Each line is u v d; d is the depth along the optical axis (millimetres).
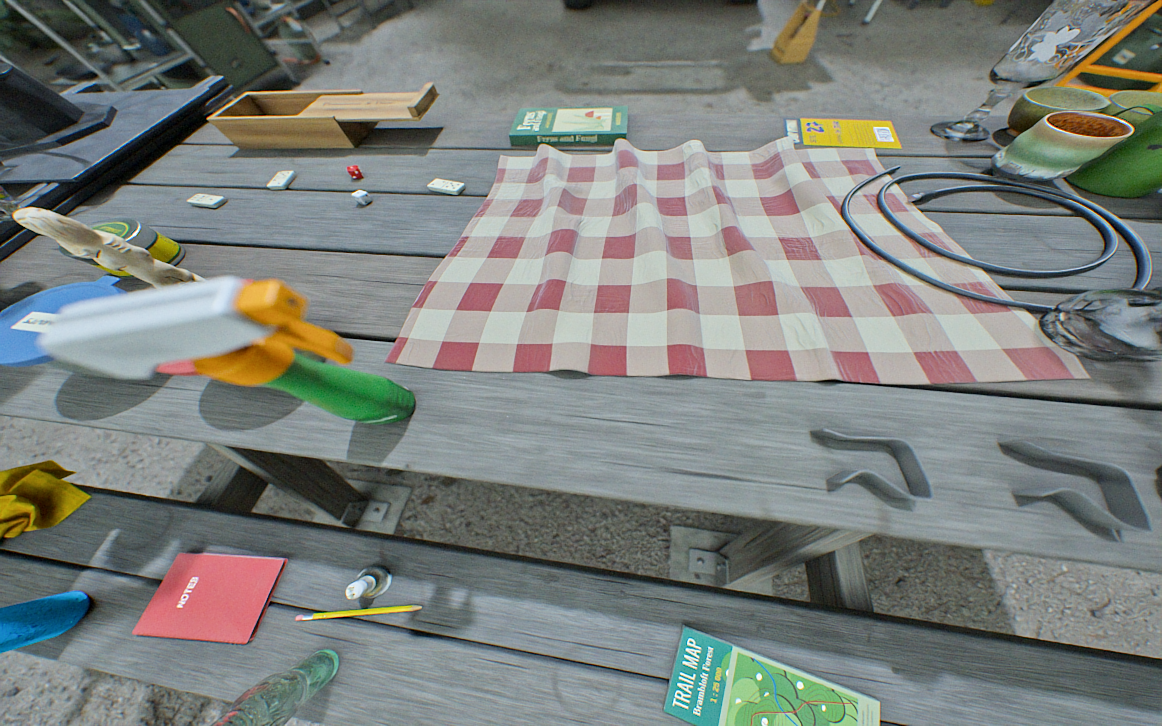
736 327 307
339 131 503
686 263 353
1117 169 358
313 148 535
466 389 288
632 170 415
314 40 2703
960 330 293
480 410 277
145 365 138
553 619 433
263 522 514
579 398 278
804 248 357
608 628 425
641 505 877
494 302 339
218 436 277
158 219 452
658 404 272
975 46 2316
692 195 410
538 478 246
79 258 348
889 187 404
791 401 267
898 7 2821
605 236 384
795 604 434
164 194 485
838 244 350
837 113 1921
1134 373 265
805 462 242
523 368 295
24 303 283
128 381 311
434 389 290
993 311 302
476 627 432
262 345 157
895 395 265
